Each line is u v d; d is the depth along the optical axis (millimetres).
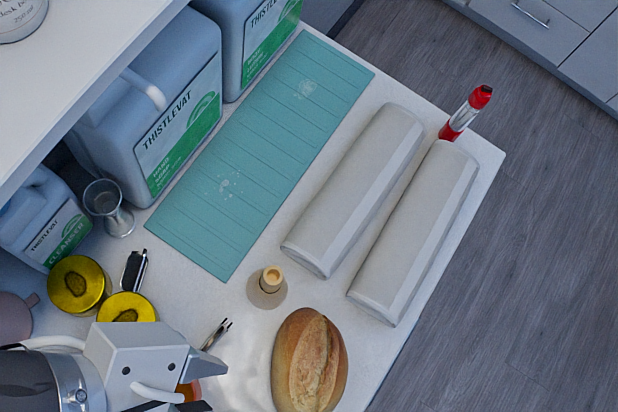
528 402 1650
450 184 782
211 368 429
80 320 690
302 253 714
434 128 858
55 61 334
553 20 1776
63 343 353
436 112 868
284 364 643
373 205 766
